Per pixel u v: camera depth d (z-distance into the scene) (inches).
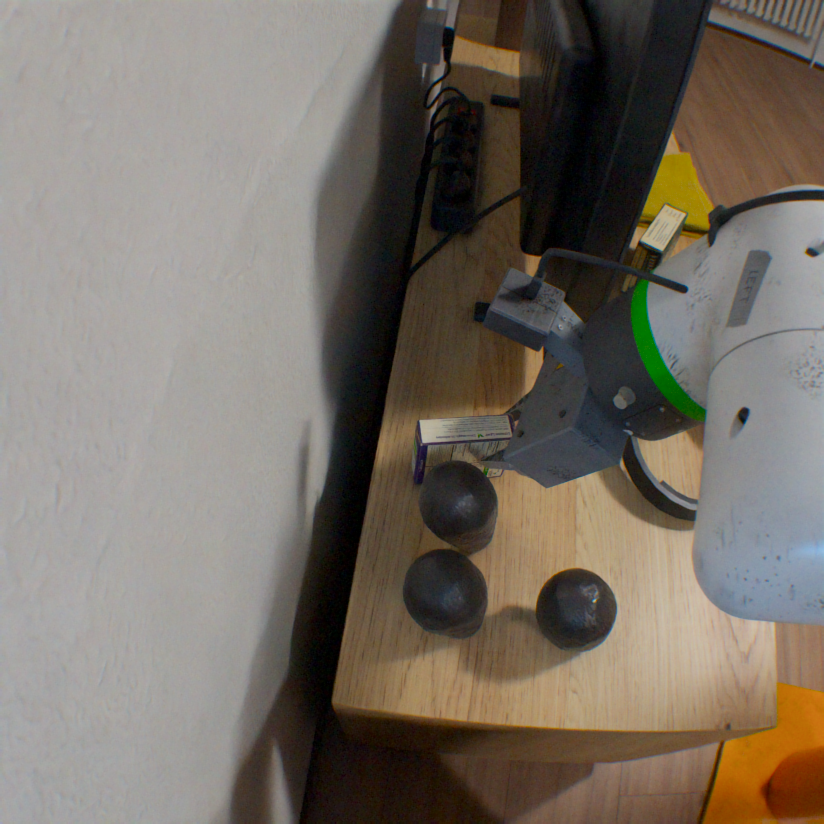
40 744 5.87
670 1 11.99
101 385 7.07
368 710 19.82
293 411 18.73
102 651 7.64
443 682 20.19
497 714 19.63
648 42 13.15
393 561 22.49
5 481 5.28
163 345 8.76
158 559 9.54
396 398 26.24
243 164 10.69
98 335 6.81
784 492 8.29
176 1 6.52
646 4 12.77
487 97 40.24
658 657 20.73
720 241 11.81
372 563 22.41
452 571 18.50
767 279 10.15
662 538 23.30
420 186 30.64
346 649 20.68
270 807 22.20
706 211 33.36
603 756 29.24
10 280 4.92
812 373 8.77
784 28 102.83
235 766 15.87
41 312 5.54
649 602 21.88
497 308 16.03
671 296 12.92
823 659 39.69
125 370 7.67
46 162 5.03
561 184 22.60
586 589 18.30
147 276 7.84
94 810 7.14
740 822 32.83
